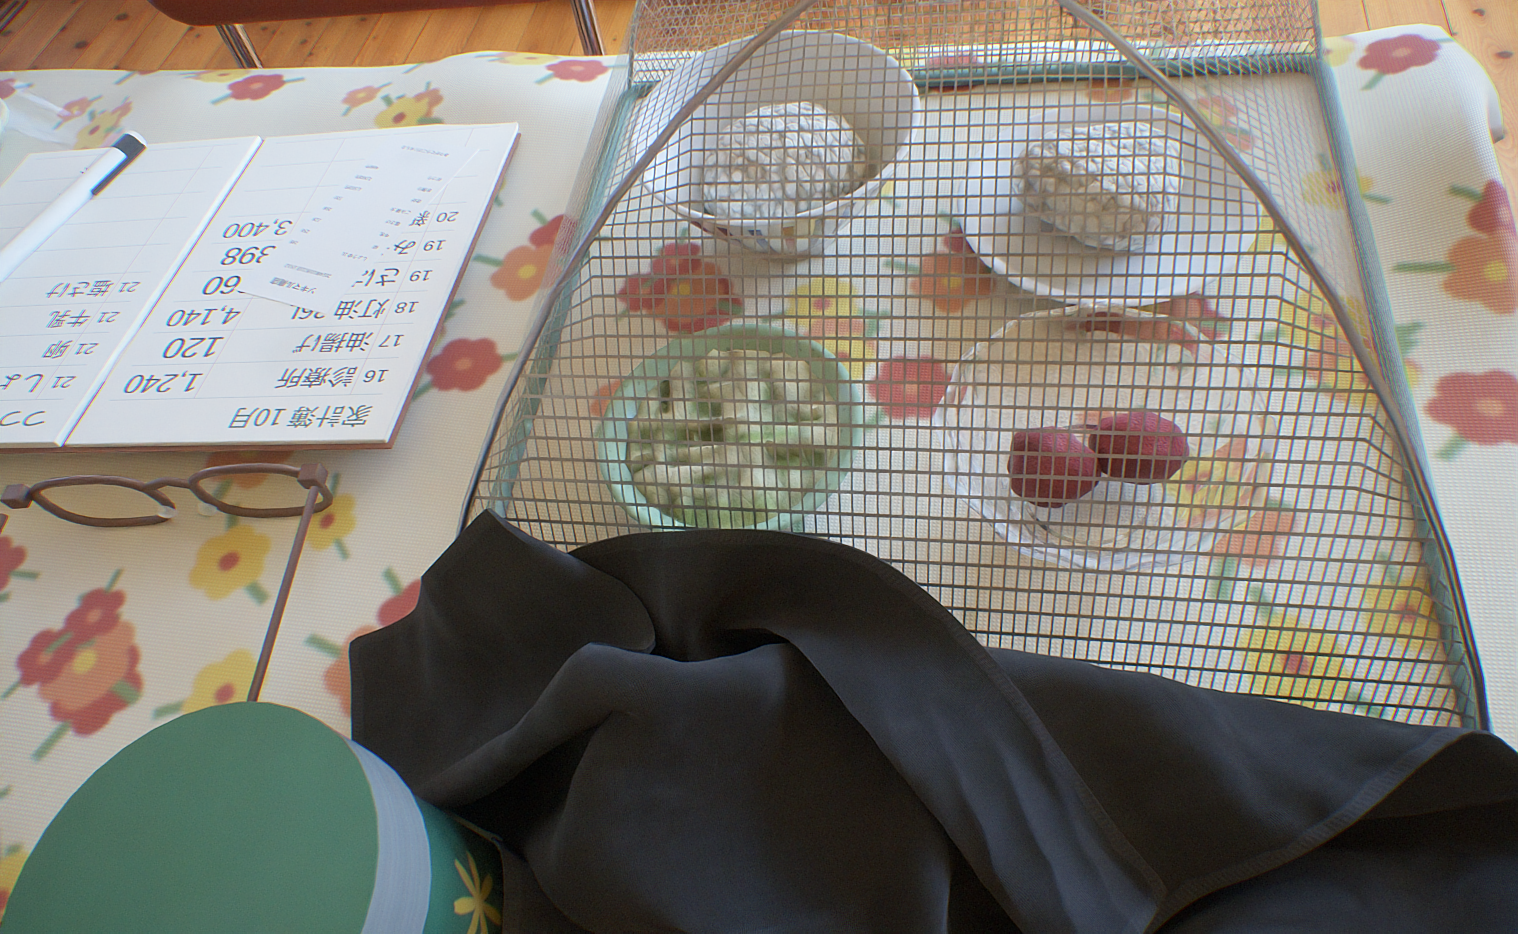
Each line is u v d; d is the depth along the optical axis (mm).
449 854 247
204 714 225
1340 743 253
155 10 2068
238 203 501
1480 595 315
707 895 247
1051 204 401
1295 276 395
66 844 214
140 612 392
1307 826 243
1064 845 252
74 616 396
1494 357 354
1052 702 266
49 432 416
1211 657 320
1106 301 380
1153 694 264
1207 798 251
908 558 355
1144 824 259
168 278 473
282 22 1968
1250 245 385
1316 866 260
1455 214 377
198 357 433
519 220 482
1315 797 247
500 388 423
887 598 275
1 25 2124
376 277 447
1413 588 250
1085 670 268
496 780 274
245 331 438
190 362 431
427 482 402
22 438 416
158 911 203
